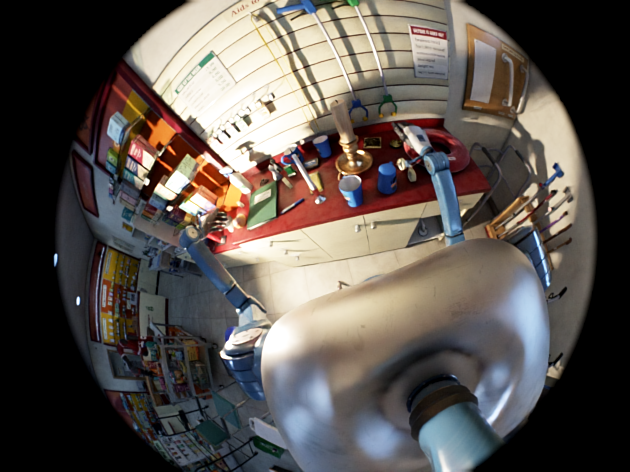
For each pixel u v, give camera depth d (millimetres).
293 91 506
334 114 458
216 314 1739
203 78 303
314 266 1538
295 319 126
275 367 92
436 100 501
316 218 684
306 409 62
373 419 56
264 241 868
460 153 485
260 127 683
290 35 243
